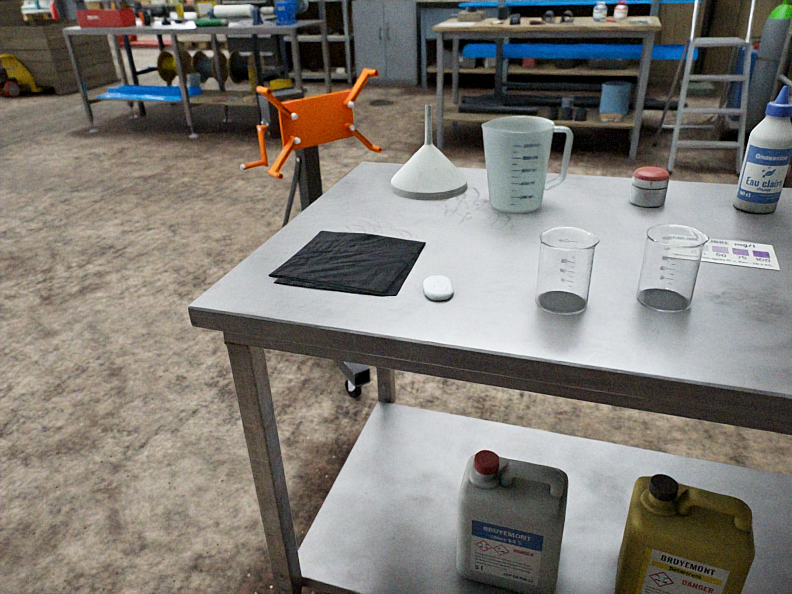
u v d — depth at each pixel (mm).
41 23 8119
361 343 782
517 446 1499
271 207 3730
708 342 727
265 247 1015
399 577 1194
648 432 1884
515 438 1524
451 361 751
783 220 1036
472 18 4453
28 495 1748
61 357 2365
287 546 1111
